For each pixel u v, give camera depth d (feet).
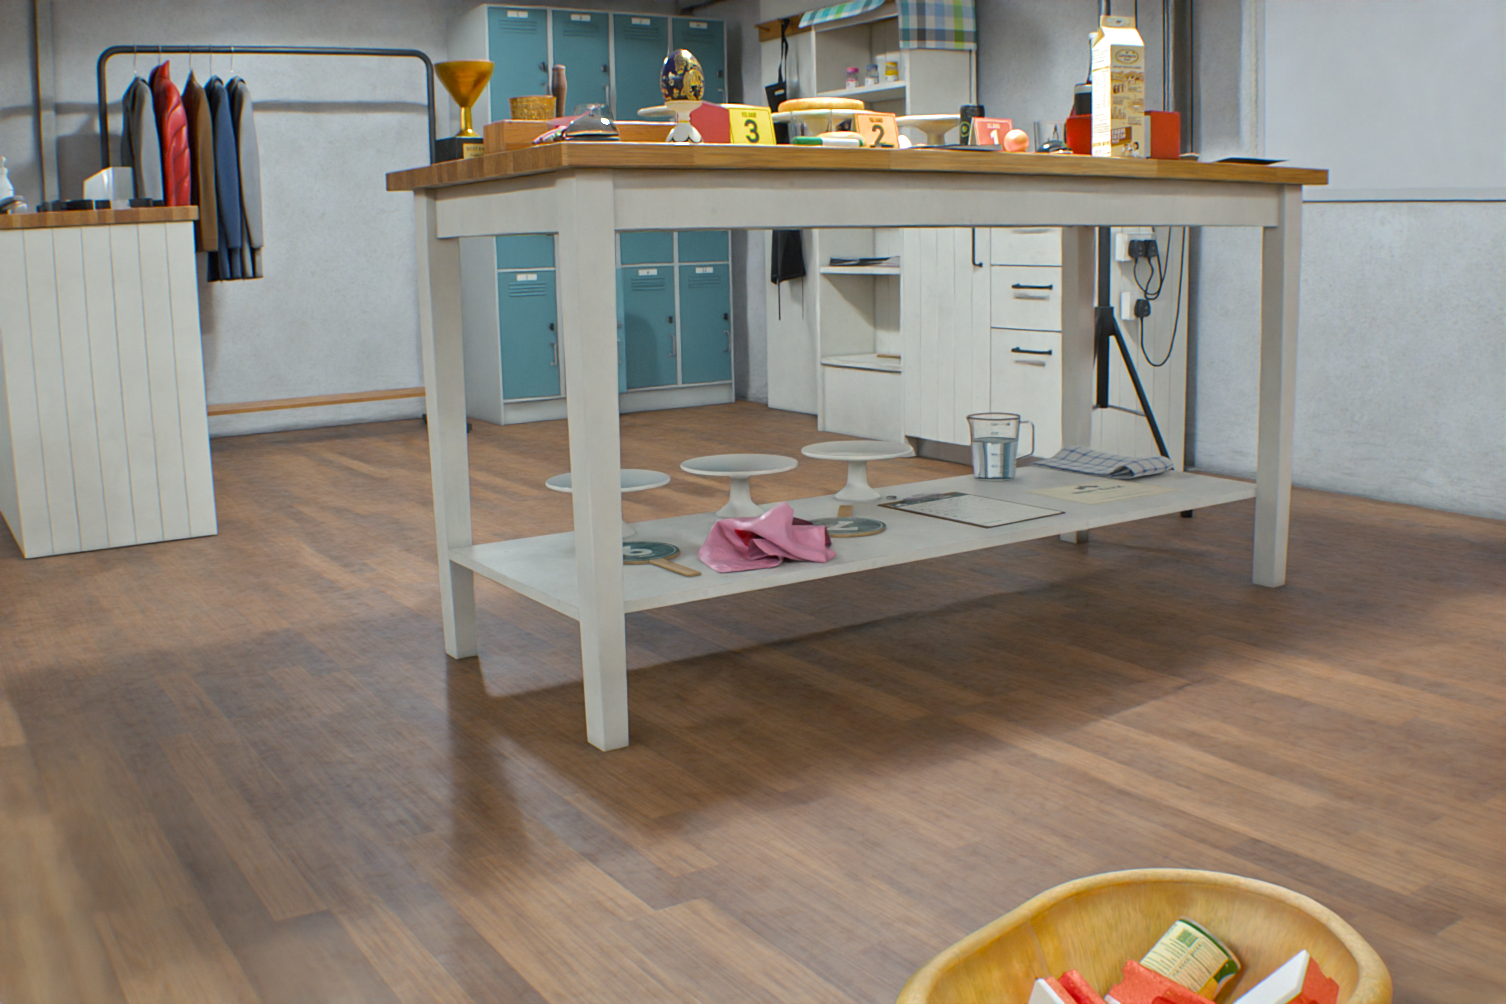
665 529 9.107
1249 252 14.277
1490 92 11.721
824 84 17.982
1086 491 10.105
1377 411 13.227
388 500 14.393
